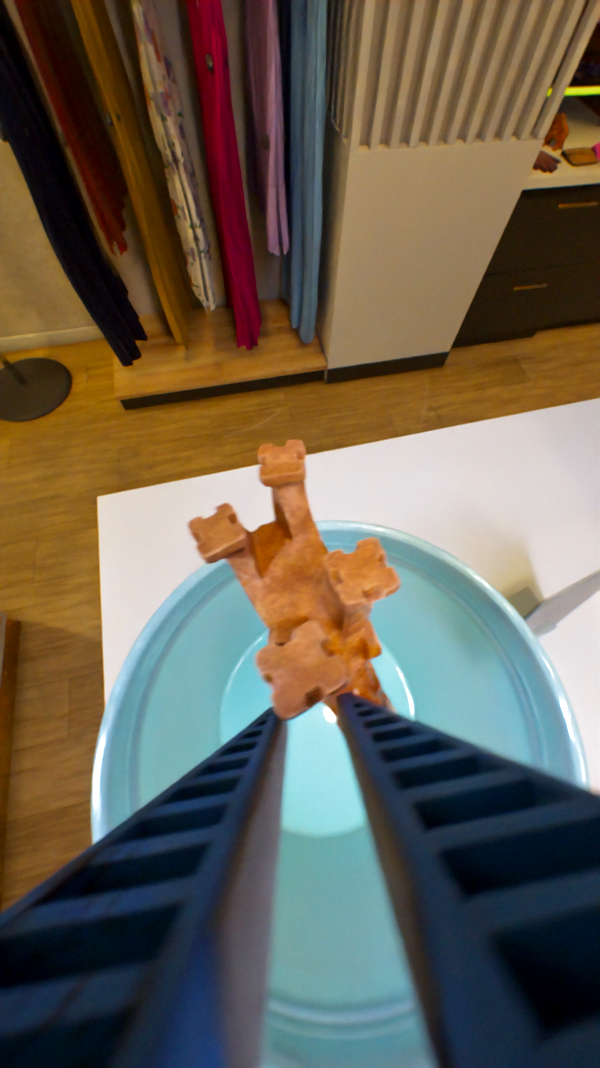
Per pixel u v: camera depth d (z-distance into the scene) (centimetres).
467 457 66.2
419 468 64.9
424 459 65.7
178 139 96.7
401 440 67.3
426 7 86.1
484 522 61.0
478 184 119.6
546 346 200.5
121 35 108.9
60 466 160.4
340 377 182.4
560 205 134.3
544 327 204.2
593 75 130.3
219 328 181.1
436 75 96.9
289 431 171.8
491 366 193.0
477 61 94.0
